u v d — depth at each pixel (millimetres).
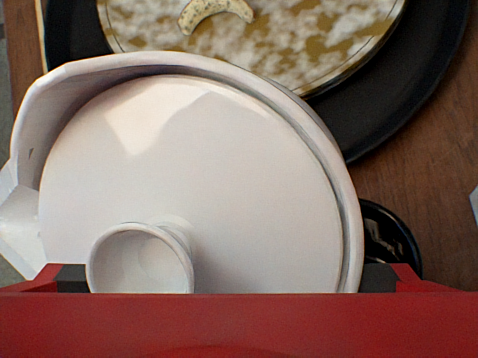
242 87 173
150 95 176
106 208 184
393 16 526
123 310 129
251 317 126
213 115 172
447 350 113
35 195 200
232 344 116
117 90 179
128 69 175
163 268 174
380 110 536
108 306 131
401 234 408
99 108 181
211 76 175
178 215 177
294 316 127
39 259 208
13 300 133
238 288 180
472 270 484
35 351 112
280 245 174
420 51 544
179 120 174
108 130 181
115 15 593
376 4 540
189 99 173
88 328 121
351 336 118
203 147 173
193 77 173
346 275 178
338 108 544
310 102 552
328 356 111
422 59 542
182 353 81
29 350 113
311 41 550
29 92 164
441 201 506
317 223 172
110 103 180
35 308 130
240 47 564
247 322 124
